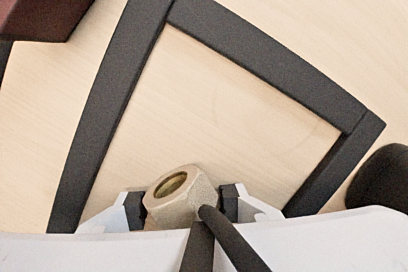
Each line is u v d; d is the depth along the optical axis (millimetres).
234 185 129
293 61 105
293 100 121
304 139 130
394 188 106
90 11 102
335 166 126
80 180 126
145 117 122
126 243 76
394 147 122
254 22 107
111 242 76
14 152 128
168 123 124
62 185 127
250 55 104
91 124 114
